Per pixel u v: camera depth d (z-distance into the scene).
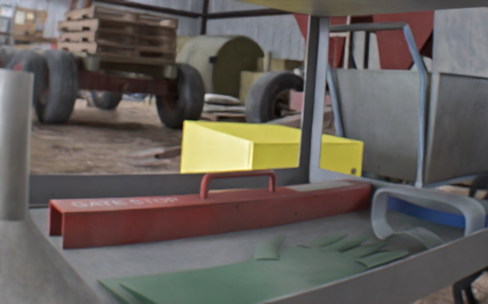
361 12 0.930
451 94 2.083
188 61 12.279
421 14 4.668
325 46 1.018
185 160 1.963
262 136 1.706
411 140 2.099
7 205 0.309
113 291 0.408
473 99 2.213
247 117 5.543
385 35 4.941
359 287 0.402
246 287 0.431
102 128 5.512
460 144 2.183
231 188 0.873
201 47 12.191
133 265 0.496
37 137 4.235
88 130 5.187
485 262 0.551
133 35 5.768
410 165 2.097
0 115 0.318
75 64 5.312
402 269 0.442
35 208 0.611
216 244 0.600
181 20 15.168
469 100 2.190
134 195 0.756
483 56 4.628
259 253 0.532
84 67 5.533
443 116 2.060
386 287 0.426
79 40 5.853
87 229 0.530
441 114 2.048
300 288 0.441
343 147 1.687
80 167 3.232
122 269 0.481
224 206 0.653
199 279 0.441
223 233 0.649
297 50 12.440
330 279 0.469
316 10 0.949
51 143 4.024
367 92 2.282
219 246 0.593
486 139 2.347
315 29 1.033
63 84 5.104
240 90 11.881
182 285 0.422
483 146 2.336
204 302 0.390
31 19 12.106
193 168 1.886
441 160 2.093
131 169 3.398
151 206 0.588
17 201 0.315
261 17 13.642
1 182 0.311
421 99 2.013
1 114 0.318
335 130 7.956
